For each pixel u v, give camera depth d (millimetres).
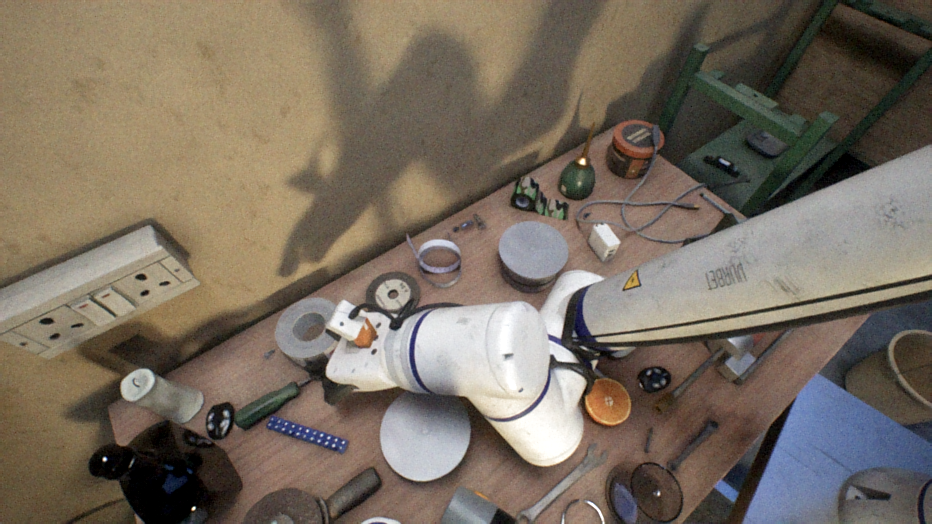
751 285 316
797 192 1643
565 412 492
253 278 682
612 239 792
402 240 861
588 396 652
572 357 513
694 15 948
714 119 1525
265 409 643
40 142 395
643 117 1152
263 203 594
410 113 643
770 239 303
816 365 719
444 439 581
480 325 419
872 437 701
